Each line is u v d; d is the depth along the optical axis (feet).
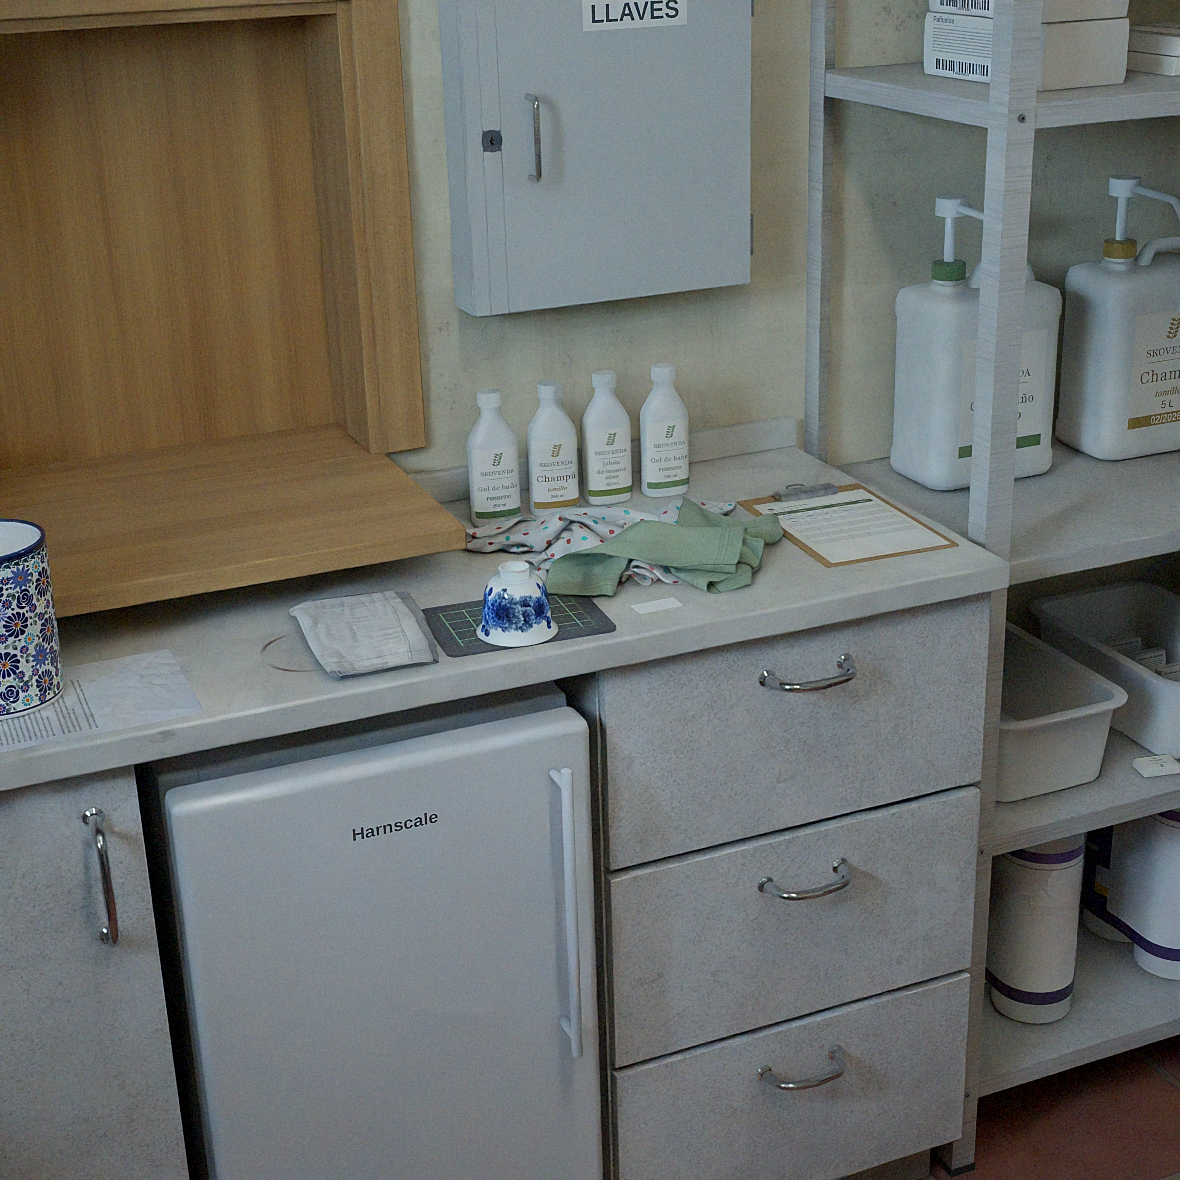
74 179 7.047
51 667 5.748
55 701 5.799
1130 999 8.416
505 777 6.139
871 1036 7.299
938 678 6.831
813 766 6.736
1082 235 8.338
